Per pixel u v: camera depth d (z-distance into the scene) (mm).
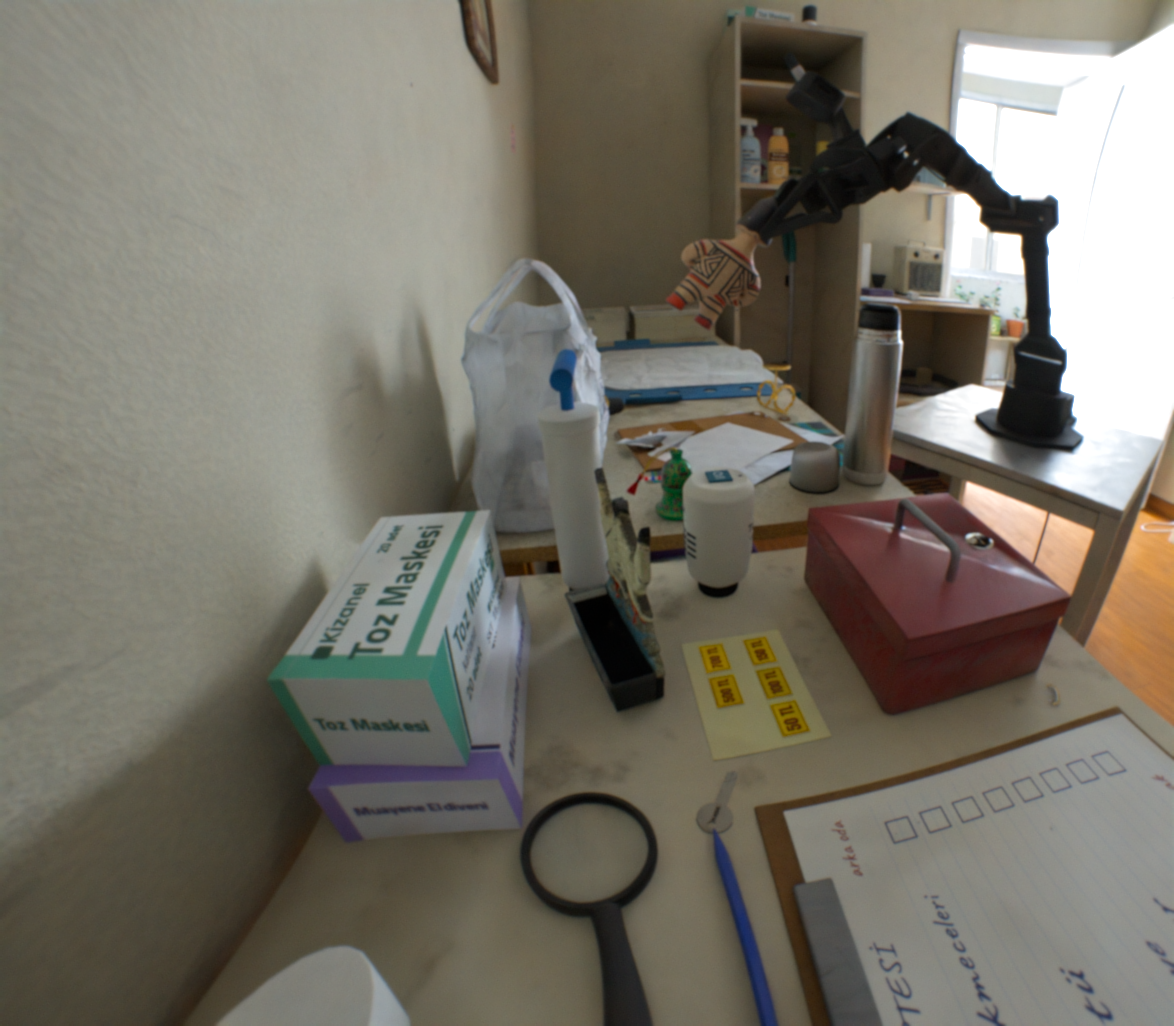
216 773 239
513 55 1310
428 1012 211
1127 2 2042
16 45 213
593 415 453
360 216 447
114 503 204
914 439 870
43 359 192
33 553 184
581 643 475
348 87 419
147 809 213
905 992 212
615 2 1692
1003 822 286
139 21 255
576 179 1981
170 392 231
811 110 451
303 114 352
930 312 2506
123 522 206
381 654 258
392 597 307
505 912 246
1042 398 828
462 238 867
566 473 460
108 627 200
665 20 1752
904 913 242
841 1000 206
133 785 208
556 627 495
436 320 729
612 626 479
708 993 216
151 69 253
